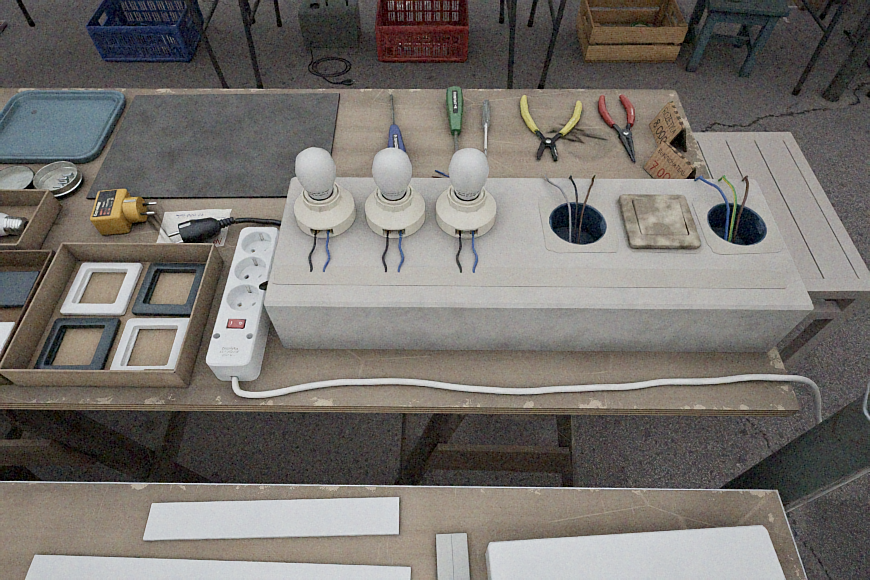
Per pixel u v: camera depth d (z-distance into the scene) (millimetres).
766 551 577
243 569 602
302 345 677
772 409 634
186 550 618
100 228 776
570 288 610
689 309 599
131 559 608
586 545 581
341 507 638
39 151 890
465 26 2330
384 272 624
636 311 604
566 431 886
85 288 733
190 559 613
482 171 593
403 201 632
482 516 636
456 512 639
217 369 635
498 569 569
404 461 1174
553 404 639
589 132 910
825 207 1293
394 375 662
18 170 865
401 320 626
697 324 625
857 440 582
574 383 654
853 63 2154
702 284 612
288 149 886
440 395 647
